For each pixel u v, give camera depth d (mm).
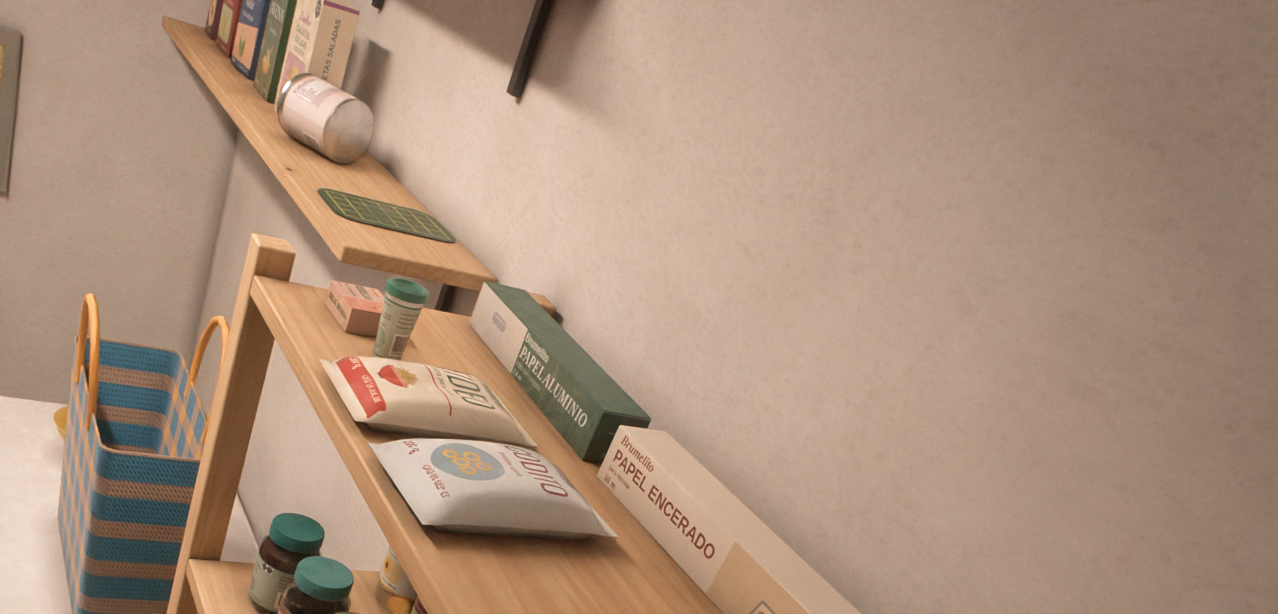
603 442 955
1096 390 693
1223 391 627
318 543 1200
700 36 1060
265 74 1885
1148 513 661
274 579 1206
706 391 1028
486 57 1455
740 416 985
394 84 1731
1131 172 680
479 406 902
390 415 863
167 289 2725
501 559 759
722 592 800
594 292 1203
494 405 925
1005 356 752
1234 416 621
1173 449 650
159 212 2603
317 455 1971
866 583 850
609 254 1180
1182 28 656
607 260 1183
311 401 925
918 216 821
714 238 1028
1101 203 696
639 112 1143
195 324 2808
